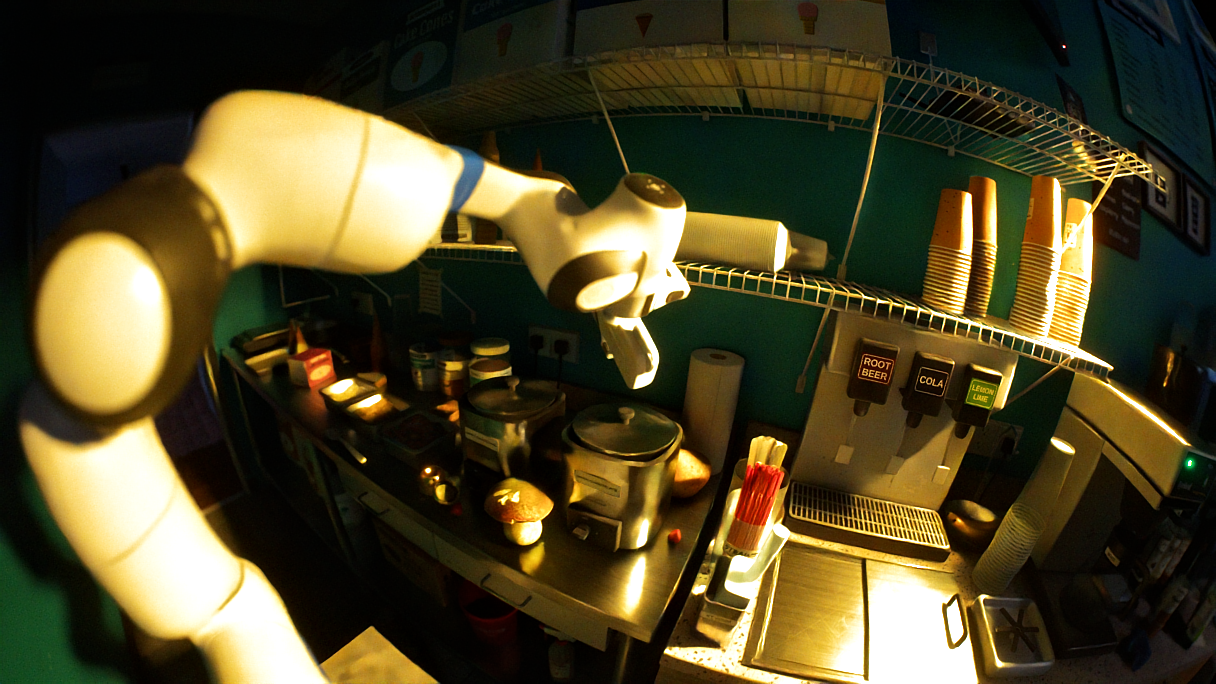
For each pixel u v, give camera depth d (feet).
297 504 4.850
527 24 1.943
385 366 4.587
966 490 2.312
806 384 2.933
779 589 1.867
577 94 2.485
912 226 2.218
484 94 2.479
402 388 4.167
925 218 2.148
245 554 4.345
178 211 0.316
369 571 4.037
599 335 3.709
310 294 6.448
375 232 0.686
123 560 0.302
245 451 5.572
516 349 4.228
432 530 2.334
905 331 1.855
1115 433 0.870
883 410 2.266
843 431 2.440
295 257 0.627
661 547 2.242
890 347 1.851
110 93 1.720
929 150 1.974
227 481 5.801
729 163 2.754
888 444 2.291
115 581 0.277
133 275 0.250
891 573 1.804
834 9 1.225
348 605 4.159
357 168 0.596
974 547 1.755
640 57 1.779
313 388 3.936
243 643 0.584
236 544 4.455
